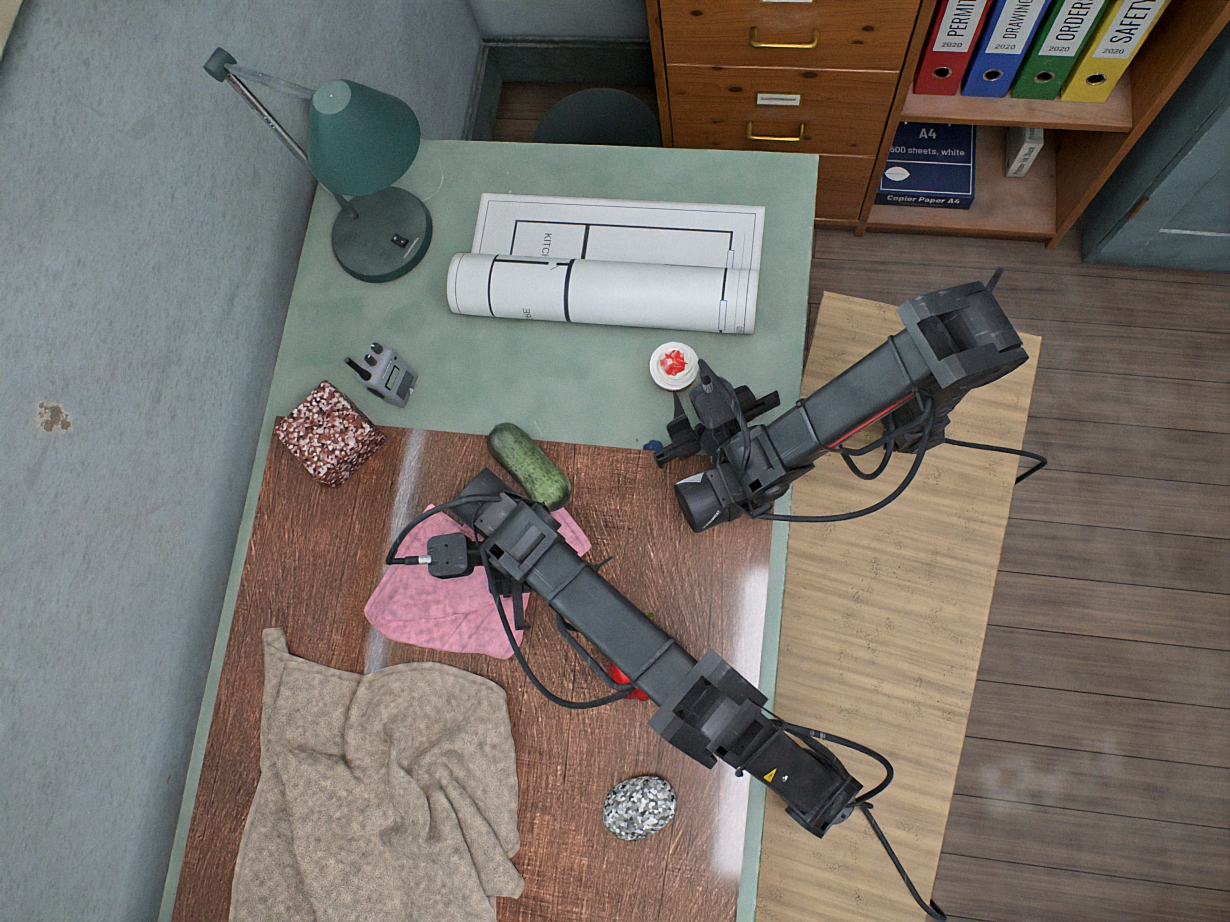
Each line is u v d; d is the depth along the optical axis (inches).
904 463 45.21
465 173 50.48
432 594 43.90
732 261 46.99
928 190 73.48
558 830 41.13
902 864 40.76
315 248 50.61
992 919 64.16
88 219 36.23
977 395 45.55
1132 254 70.79
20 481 34.04
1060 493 70.84
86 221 36.13
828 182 70.36
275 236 50.63
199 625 46.84
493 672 43.30
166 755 44.89
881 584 43.93
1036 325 74.39
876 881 40.73
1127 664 67.11
